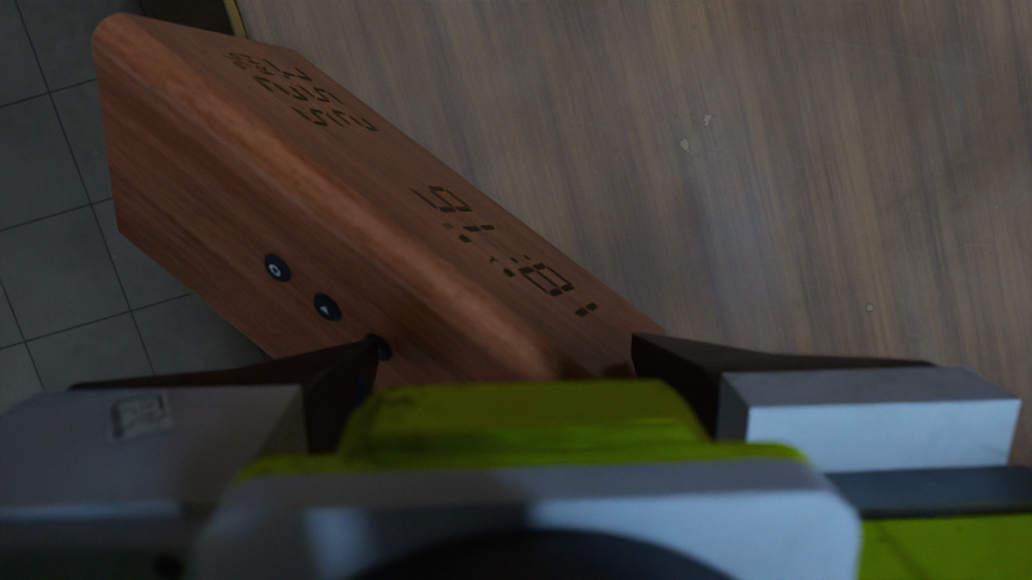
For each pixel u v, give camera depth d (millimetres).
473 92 281
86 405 89
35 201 1161
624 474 55
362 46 276
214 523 51
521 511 52
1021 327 308
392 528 52
